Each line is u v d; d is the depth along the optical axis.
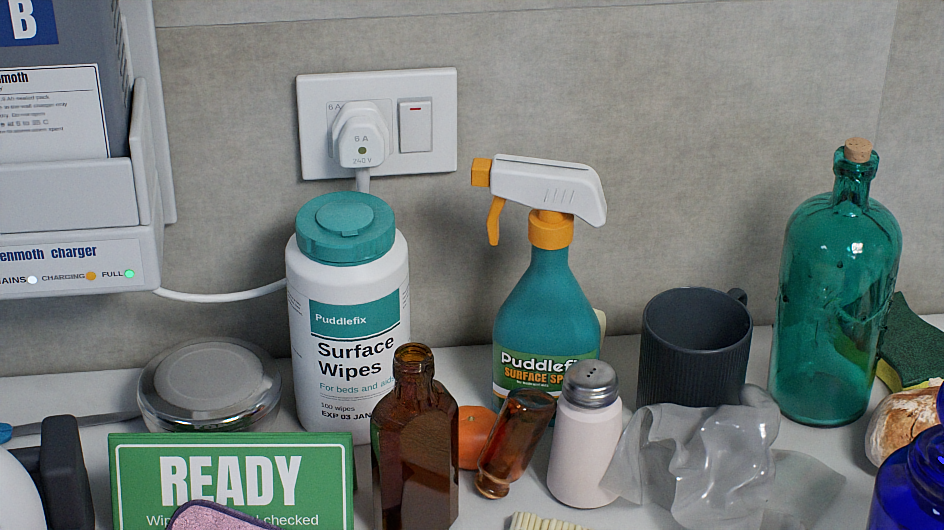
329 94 1.216
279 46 1.199
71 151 1.128
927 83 1.282
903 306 1.376
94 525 1.187
